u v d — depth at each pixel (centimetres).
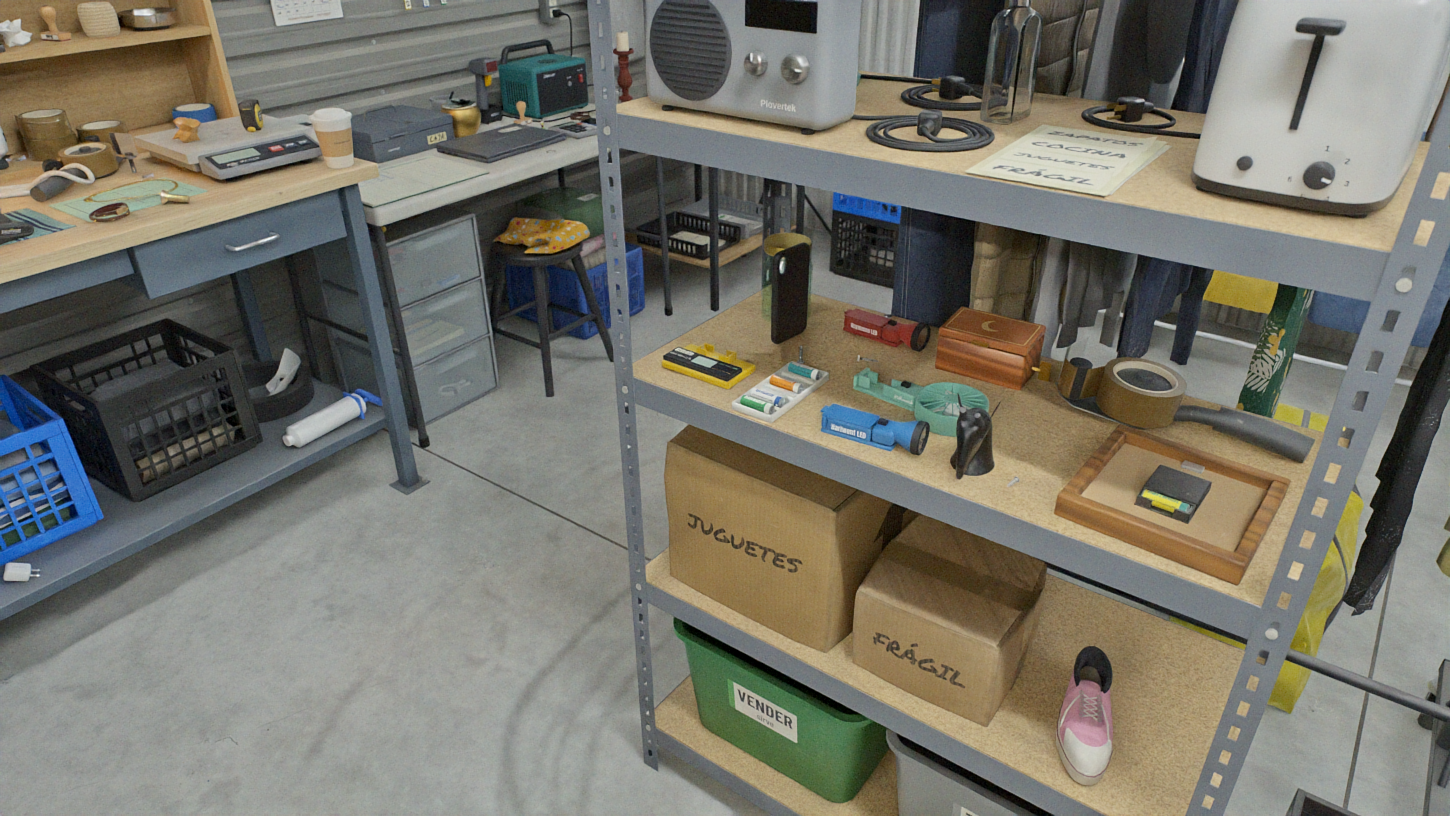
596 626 216.3
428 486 264.8
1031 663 142.1
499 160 281.8
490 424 293.6
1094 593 155.5
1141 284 140.1
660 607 159.0
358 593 226.4
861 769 158.4
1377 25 76.1
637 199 419.1
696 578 154.7
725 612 152.0
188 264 196.5
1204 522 105.7
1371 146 79.7
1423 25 75.4
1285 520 108.2
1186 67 124.6
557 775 181.3
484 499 259.3
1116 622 149.6
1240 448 121.3
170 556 238.8
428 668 205.3
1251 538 100.6
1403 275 76.9
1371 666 204.3
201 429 236.5
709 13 109.5
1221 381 315.2
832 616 140.0
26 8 218.6
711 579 152.1
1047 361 142.4
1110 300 174.8
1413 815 172.8
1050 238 143.7
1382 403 81.5
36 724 192.6
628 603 222.9
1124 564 103.1
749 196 458.7
